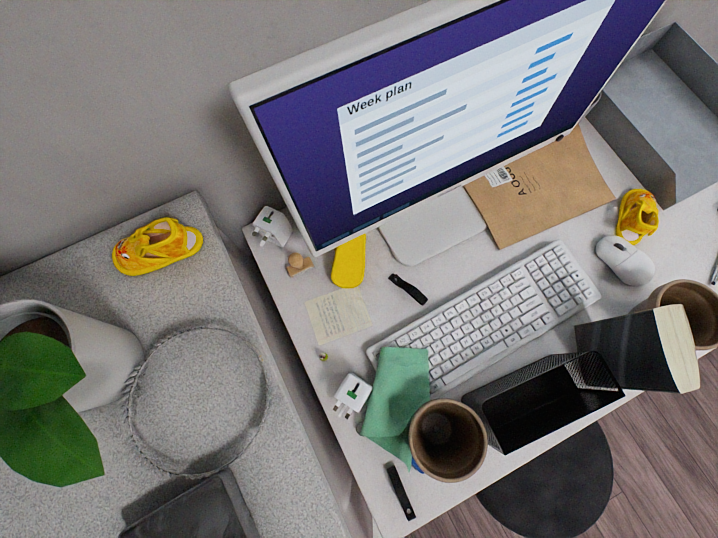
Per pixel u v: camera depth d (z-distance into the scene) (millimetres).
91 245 486
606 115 679
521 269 615
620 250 608
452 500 537
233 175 527
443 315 595
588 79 438
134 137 394
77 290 469
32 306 345
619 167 690
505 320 589
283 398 428
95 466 259
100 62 313
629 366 479
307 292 629
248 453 412
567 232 654
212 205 567
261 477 405
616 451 1222
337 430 566
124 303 463
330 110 282
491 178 680
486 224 646
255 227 602
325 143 313
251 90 239
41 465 255
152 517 392
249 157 509
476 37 289
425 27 258
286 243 655
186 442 416
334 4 367
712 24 873
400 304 621
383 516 532
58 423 265
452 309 592
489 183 675
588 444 719
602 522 1164
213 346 446
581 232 653
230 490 379
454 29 271
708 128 707
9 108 311
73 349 322
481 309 598
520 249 646
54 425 265
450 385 570
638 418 1250
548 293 600
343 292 627
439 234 643
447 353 575
